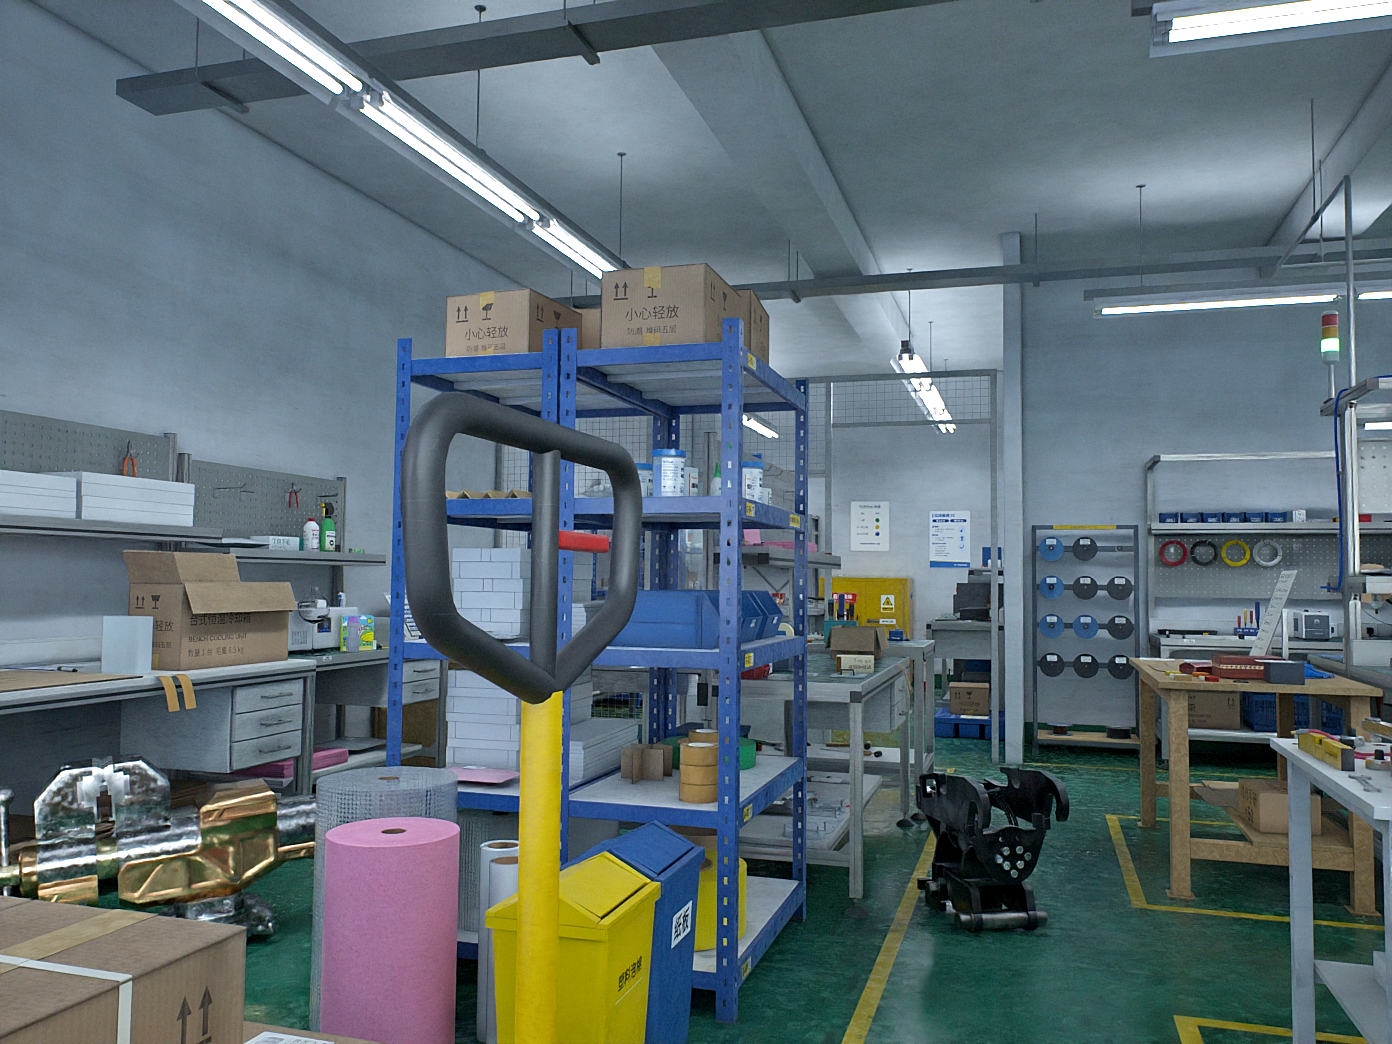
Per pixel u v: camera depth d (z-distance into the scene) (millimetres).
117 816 3166
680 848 2600
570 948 2082
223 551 4782
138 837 3190
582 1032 2073
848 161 5704
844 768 5183
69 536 4238
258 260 5417
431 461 681
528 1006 828
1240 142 5403
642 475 3264
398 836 2312
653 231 6890
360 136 5451
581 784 3097
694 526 3734
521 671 792
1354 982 2379
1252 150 5500
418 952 2244
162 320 4818
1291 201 6224
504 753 3206
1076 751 7166
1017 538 6717
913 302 8569
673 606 2899
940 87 4839
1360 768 2183
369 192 6246
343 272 6084
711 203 6365
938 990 2946
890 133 5342
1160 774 6334
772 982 2991
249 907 3302
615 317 2943
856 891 3591
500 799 2931
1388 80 4591
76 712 4374
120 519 4220
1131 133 5310
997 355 10533
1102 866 4257
